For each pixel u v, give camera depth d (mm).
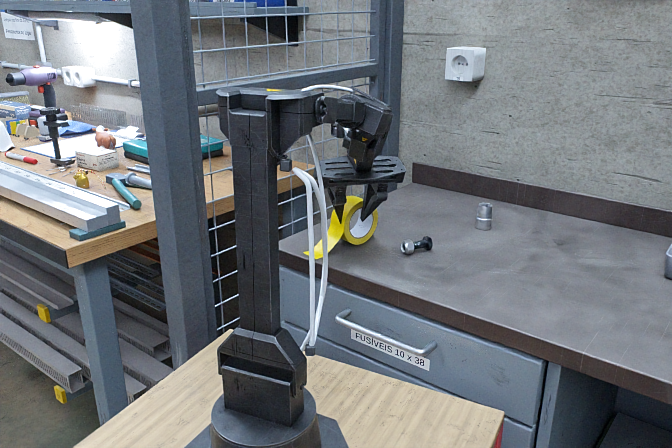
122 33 2054
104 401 1289
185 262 983
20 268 2281
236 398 688
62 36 2300
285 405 661
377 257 1016
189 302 1010
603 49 1125
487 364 840
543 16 1175
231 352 669
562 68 1181
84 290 1193
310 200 599
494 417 809
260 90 594
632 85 1112
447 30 1309
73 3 1833
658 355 740
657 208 1099
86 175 1549
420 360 916
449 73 1278
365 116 811
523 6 1194
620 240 1086
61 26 2284
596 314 835
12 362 2323
